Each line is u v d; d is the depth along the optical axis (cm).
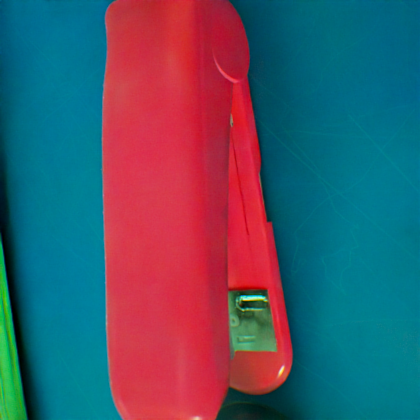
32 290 23.1
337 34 15.2
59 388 22.3
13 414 22.6
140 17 14.7
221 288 13.0
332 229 15.5
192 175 12.8
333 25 15.2
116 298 13.3
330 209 15.5
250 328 16.1
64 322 22.0
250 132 16.2
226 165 14.3
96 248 20.8
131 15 15.1
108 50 15.5
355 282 15.1
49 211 22.4
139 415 12.4
